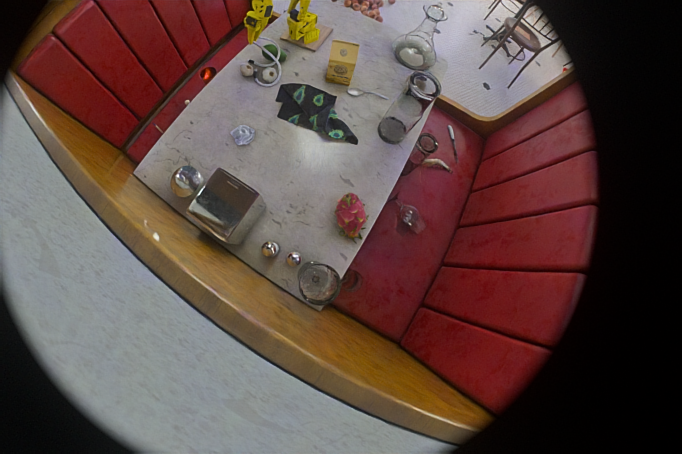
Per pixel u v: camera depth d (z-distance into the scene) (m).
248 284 0.406
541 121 0.626
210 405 0.110
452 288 0.692
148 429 0.070
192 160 0.675
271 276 0.588
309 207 0.635
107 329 0.113
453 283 0.702
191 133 0.700
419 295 0.825
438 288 0.761
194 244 0.422
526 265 0.460
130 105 0.916
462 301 0.612
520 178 0.637
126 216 0.248
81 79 0.658
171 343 0.147
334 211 0.631
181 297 0.230
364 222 0.576
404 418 0.184
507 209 0.637
